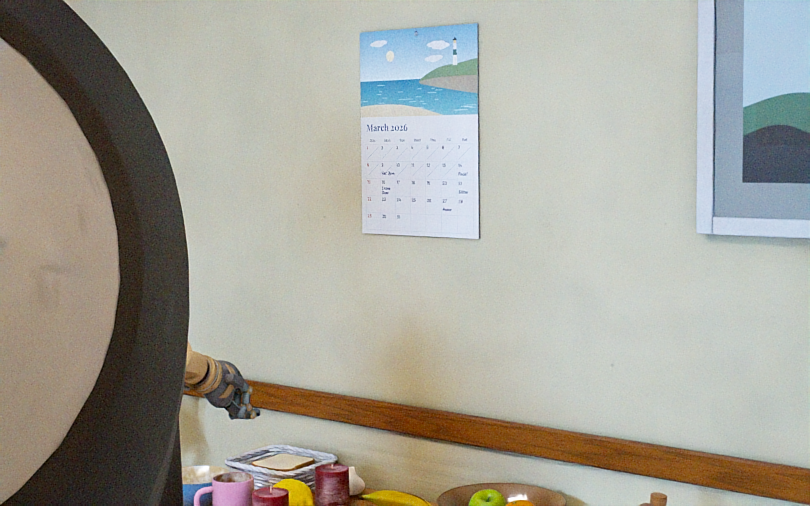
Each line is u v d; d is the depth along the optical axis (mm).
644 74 2213
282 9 2748
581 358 2335
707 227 2131
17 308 141
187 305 170
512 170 2401
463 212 2474
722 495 2177
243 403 2116
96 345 151
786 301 2080
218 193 2917
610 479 2314
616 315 2282
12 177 143
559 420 2375
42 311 144
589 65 2280
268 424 2868
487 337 2466
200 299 2982
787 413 2093
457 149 2472
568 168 2323
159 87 3020
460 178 2473
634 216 2245
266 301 2843
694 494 2210
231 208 2893
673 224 2198
